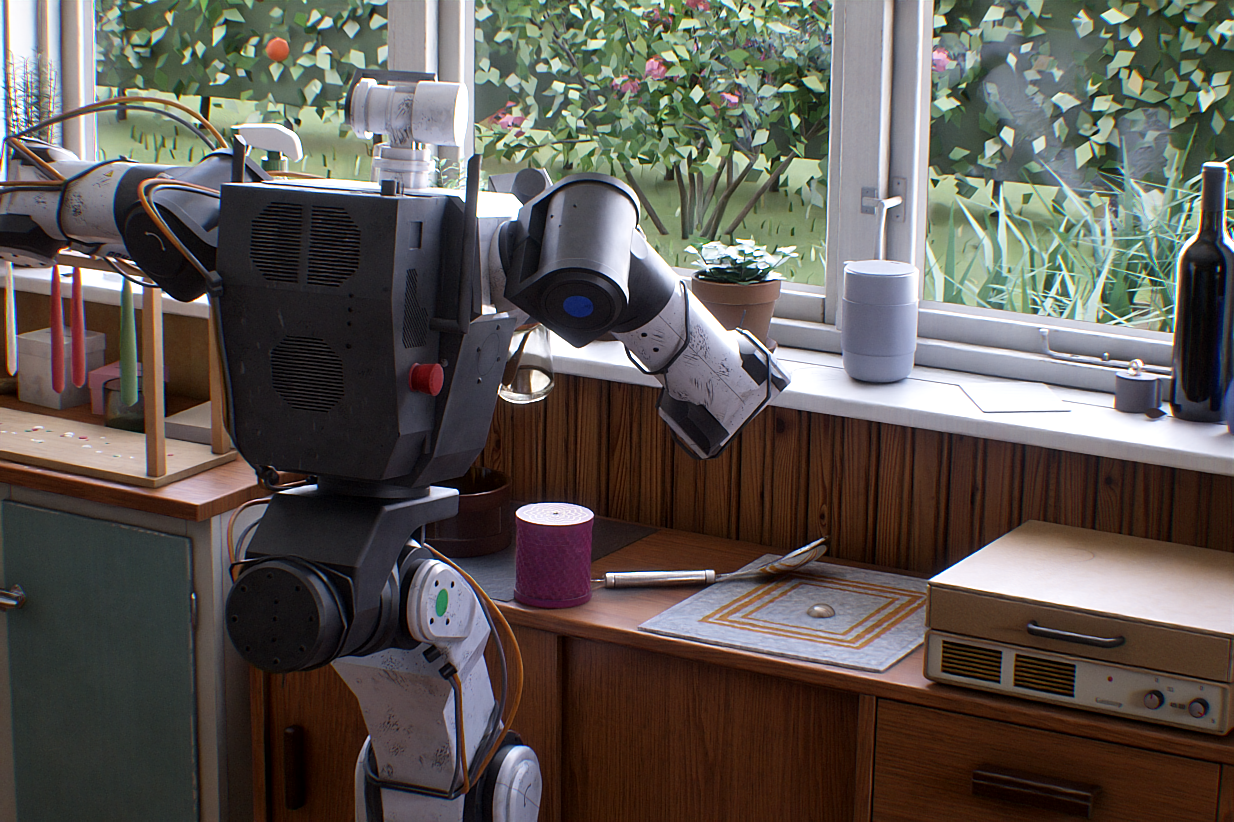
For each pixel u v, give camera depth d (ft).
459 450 10.085
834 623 11.219
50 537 12.549
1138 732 10.157
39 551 12.600
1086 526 11.564
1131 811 10.241
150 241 10.205
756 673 10.927
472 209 9.686
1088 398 11.576
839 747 10.909
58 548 12.539
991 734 10.462
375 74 10.245
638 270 9.853
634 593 11.592
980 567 10.658
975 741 10.501
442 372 9.716
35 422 13.069
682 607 11.381
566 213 9.802
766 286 11.891
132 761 12.583
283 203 10.064
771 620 11.246
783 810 11.091
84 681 12.627
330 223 10.269
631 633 11.142
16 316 14.246
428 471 9.964
